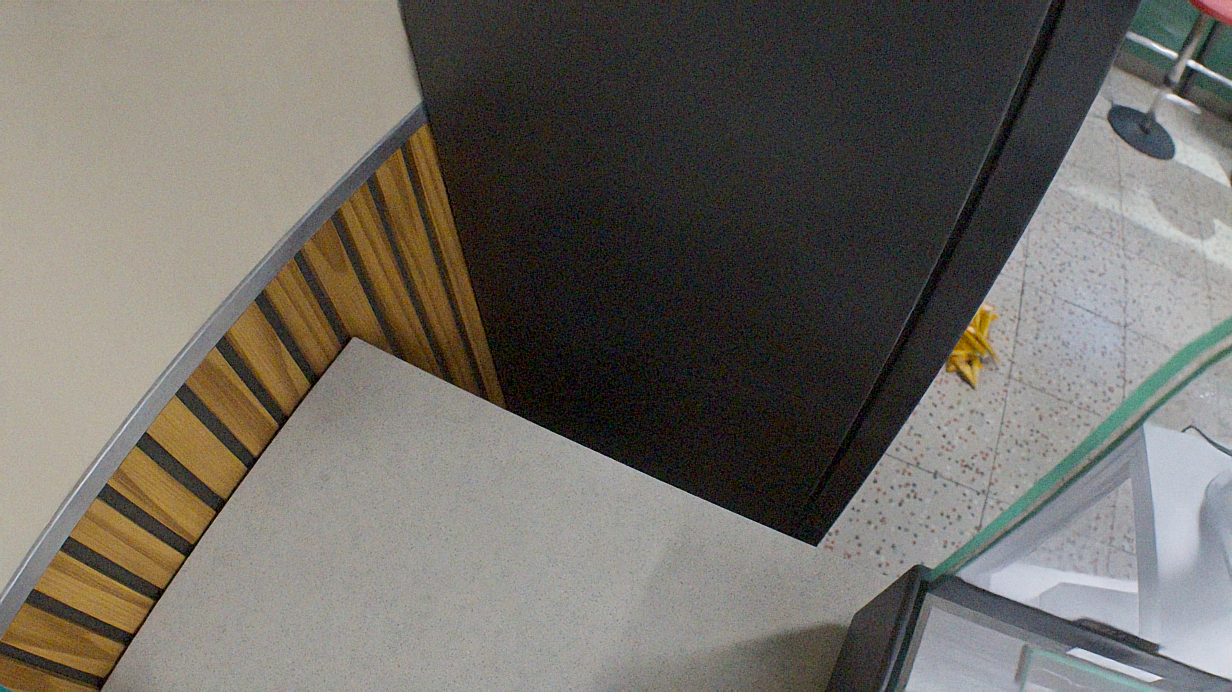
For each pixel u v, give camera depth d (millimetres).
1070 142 430
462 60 658
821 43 476
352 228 719
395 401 728
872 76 477
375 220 751
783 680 562
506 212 825
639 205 709
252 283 608
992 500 1630
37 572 446
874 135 515
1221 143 2579
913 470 1689
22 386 406
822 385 796
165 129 459
